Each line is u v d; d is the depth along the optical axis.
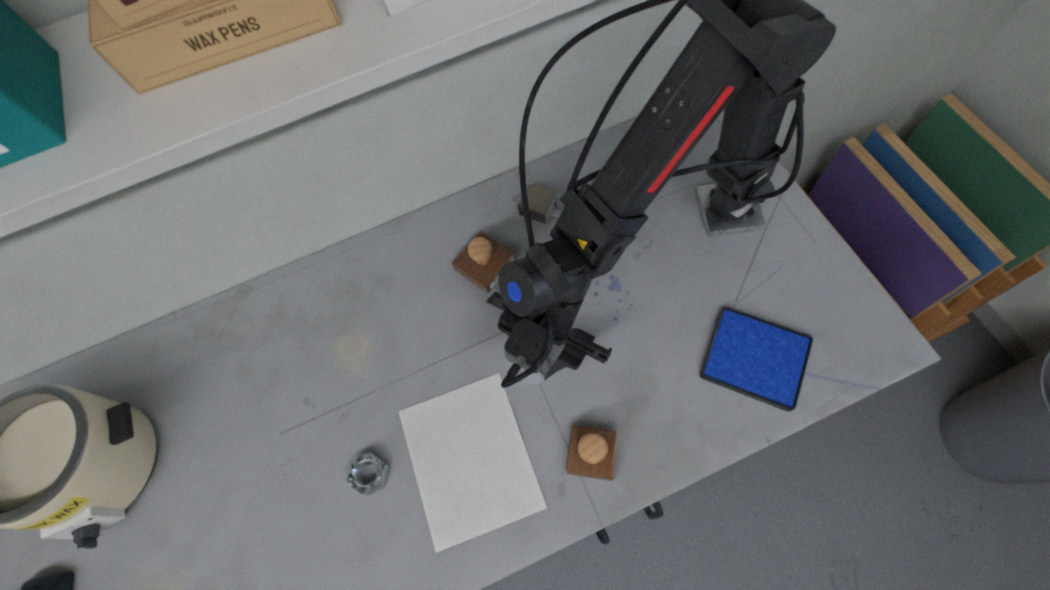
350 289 0.877
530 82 0.800
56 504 0.653
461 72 0.733
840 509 1.486
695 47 0.489
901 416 1.569
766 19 0.498
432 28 0.446
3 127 0.400
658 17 0.798
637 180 0.545
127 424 0.710
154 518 0.757
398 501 0.737
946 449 1.523
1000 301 1.575
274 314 0.870
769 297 0.808
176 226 0.749
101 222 0.694
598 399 0.769
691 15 0.823
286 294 0.883
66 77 0.461
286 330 0.857
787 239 0.844
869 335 0.772
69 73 0.463
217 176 0.709
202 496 0.763
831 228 0.845
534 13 0.454
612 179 0.564
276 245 0.864
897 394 1.595
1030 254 1.289
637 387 0.771
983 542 1.425
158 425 0.812
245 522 0.744
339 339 0.842
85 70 0.463
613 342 0.801
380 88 0.701
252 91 0.435
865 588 1.407
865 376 0.749
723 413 0.746
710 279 0.828
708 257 0.843
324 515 0.738
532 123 0.876
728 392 0.757
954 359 1.621
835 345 0.770
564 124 0.911
